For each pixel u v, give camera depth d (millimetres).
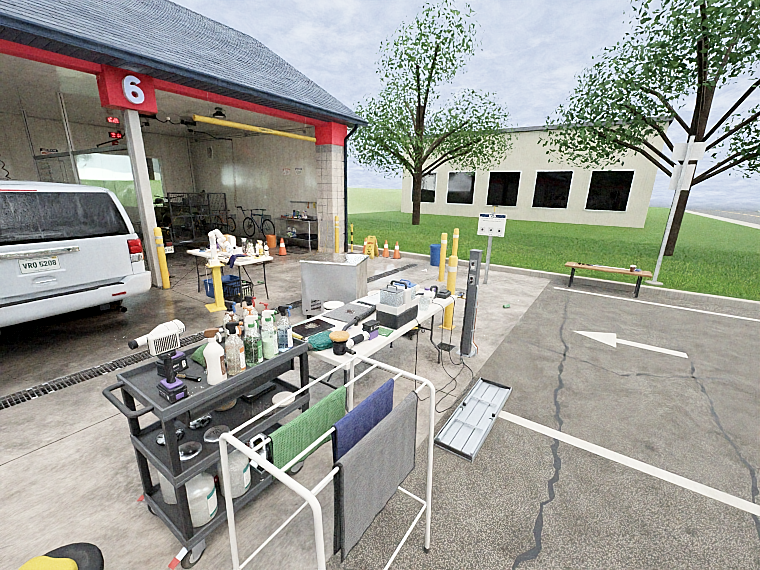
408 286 2736
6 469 2163
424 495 2052
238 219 12524
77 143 10518
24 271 3314
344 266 4400
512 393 3123
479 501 2022
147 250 6066
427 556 1710
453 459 2335
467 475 2205
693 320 5105
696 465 2335
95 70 4842
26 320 3347
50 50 4410
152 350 1379
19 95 7250
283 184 10726
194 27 7720
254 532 1807
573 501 2037
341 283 4475
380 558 1695
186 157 13200
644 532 1860
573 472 2250
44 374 3247
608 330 4644
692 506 2024
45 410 2735
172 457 1420
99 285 3870
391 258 9184
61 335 4076
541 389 3199
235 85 5911
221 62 6504
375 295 3435
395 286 2613
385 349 3925
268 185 11146
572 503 2024
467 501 2020
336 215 9426
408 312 2727
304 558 1686
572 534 1839
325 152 8967
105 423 2600
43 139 9893
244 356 1681
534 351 3969
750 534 1864
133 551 1699
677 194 6240
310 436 1290
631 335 4496
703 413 2902
